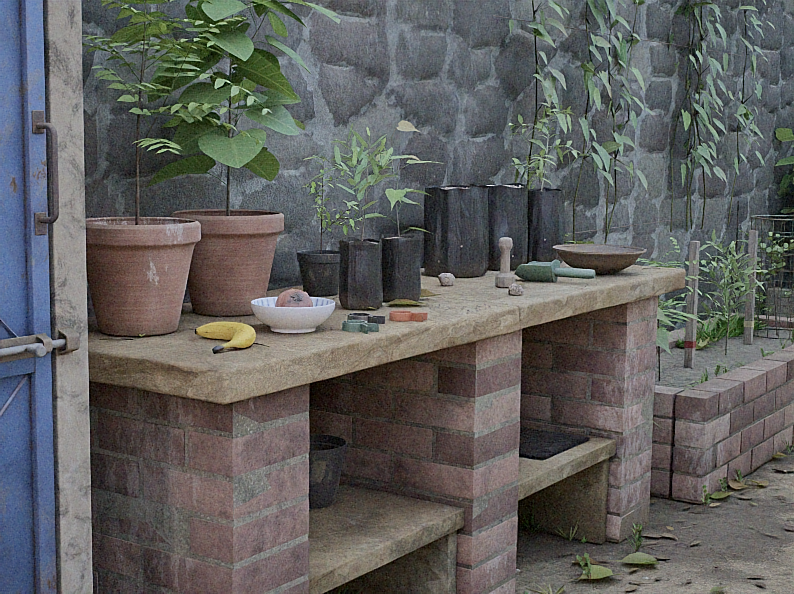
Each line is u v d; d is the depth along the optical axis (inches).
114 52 91.45
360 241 107.68
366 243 107.72
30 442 76.44
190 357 85.44
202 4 100.33
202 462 87.24
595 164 172.36
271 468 89.21
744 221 237.40
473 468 112.89
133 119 107.35
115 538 93.19
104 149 105.25
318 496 112.25
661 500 158.32
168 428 88.76
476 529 114.12
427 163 145.13
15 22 72.94
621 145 175.36
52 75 74.86
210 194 115.40
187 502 88.56
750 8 213.42
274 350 88.59
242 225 101.26
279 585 91.07
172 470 89.12
